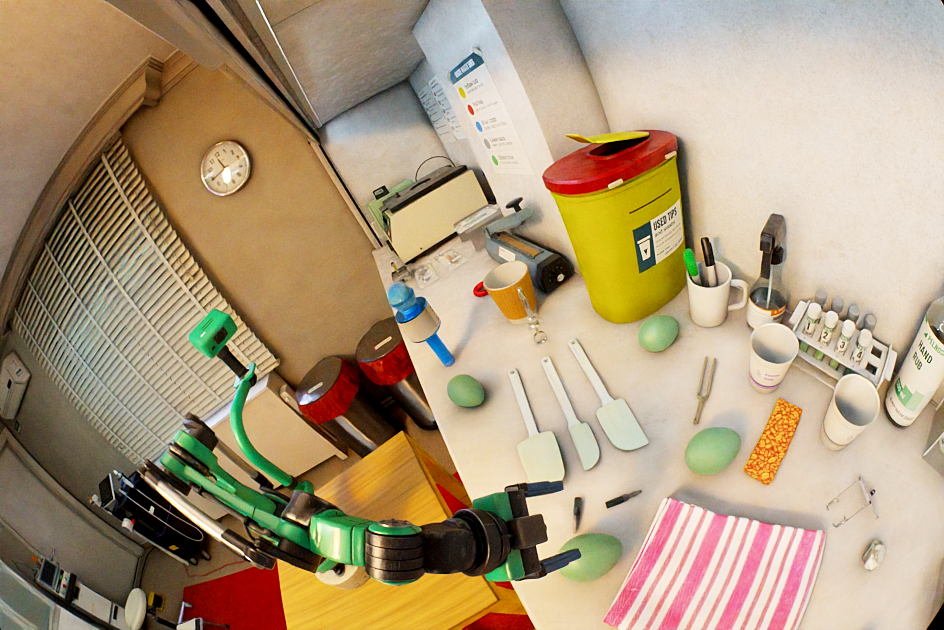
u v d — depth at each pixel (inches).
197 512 7.48
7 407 28.39
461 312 34.04
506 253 34.59
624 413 17.09
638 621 8.06
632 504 13.13
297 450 72.58
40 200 26.18
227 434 63.94
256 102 48.36
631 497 13.44
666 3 11.04
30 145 15.57
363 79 37.66
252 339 63.23
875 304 8.19
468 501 34.86
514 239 34.99
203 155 48.09
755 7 6.91
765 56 8.39
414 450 27.31
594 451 16.13
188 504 7.69
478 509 9.11
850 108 5.67
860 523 4.74
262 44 13.45
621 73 17.89
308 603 16.89
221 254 57.00
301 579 18.91
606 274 20.42
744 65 9.85
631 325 22.23
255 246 59.36
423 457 29.24
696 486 12.00
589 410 18.77
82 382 46.50
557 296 28.90
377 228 65.77
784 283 14.81
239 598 49.58
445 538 7.59
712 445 11.33
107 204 39.55
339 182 59.62
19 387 32.45
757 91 10.16
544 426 19.43
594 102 21.45
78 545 41.87
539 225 31.33
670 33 12.41
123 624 29.13
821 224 10.46
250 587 52.19
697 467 11.58
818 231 10.84
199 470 10.43
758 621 5.14
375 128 57.60
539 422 19.83
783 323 15.03
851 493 6.10
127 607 28.66
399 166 62.30
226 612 45.96
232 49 9.26
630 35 14.89
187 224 51.70
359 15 17.23
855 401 7.85
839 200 8.70
